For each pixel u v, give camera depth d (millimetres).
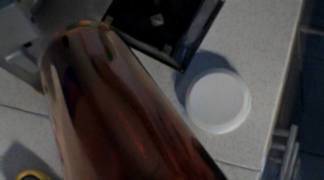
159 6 606
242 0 640
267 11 630
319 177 1413
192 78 632
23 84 684
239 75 620
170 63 635
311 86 1476
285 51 614
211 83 609
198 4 592
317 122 1449
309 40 1062
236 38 631
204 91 608
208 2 607
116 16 615
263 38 623
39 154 656
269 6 631
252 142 598
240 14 637
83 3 691
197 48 635
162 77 642
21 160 660
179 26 594
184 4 599
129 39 631
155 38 598
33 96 676
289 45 614
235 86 601
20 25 484
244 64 622
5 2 458
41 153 656
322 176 1412
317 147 1433
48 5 703
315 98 1465
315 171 1420
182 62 624
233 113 594
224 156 602
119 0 619
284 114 919
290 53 619
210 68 630
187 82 633
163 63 640
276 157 952
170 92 635
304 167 1429
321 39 1499
